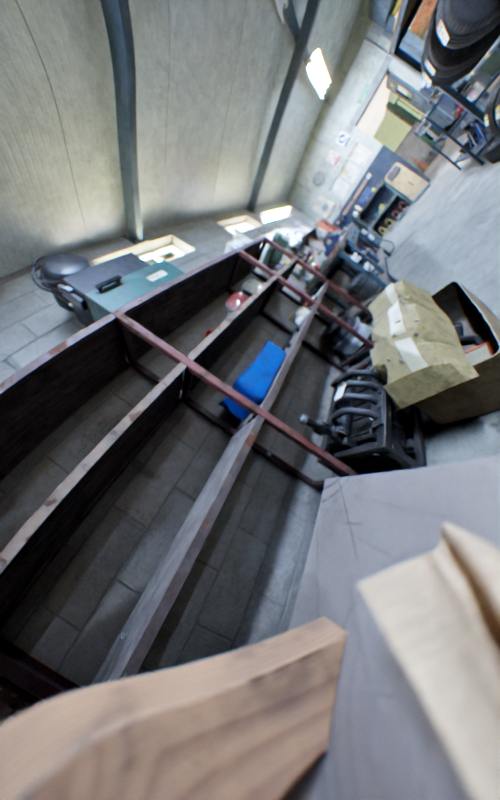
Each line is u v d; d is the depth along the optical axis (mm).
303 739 83
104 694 79
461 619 70
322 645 112
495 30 891
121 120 1051
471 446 665
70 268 895
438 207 2238
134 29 862
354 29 2459
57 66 739
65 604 585
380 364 788
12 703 415
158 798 63
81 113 915
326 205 4545
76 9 713
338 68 2806
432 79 1127
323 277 1879
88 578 651
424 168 4324
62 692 449
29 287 1121
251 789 70
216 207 2680
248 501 1024
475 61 984
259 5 1288
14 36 643
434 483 136
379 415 764
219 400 1255
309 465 1265
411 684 78
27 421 677
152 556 765
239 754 74
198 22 1056
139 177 1515
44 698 433
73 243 1382
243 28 1295
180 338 1380
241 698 85
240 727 79
